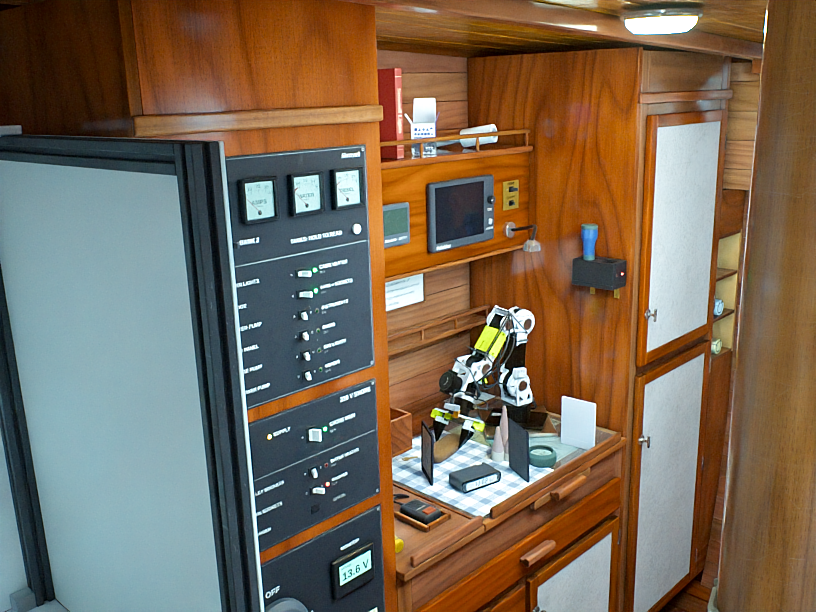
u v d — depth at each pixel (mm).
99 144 1104
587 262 2360
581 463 2281
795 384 623
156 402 1234
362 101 1518
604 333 2459
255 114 1340
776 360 628
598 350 2487
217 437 1049
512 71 2499
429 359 2723
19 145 1290
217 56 1286
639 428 2514
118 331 1273
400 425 1781
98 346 1336
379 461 1713
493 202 2368
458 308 2789
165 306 1153
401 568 1818
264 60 1350
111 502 1435
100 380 1359
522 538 2169
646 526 2678
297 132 1422
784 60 583
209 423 1061
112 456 1390
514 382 2494
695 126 2467
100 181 1210
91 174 1226
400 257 2181
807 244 596
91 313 1328
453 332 2634
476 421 2366
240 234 1368
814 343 612
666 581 2872
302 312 1490
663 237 2434
